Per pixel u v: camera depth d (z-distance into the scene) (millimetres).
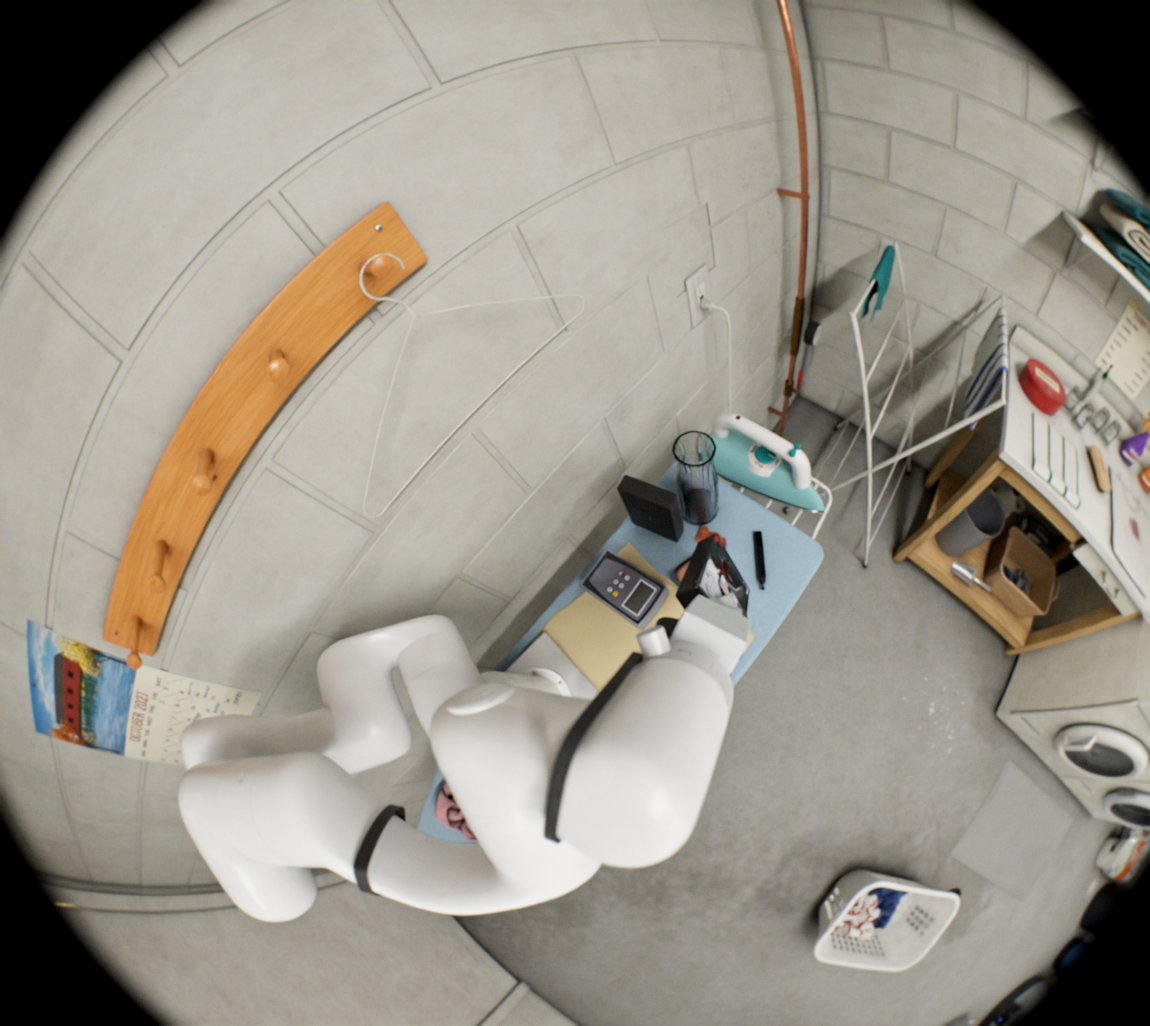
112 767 169
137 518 191
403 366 380
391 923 865
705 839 1078
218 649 341
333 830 138
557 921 1040
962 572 994
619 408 729
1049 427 447
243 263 182
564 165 332
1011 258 381
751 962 721
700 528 700
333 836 135
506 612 856
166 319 148
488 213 325
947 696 954
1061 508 404
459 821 572
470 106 211
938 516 909
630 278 538
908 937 442
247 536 328
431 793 632
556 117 272
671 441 971
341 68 98
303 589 426
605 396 678
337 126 149
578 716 142
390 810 187
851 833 885
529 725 154
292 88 86
